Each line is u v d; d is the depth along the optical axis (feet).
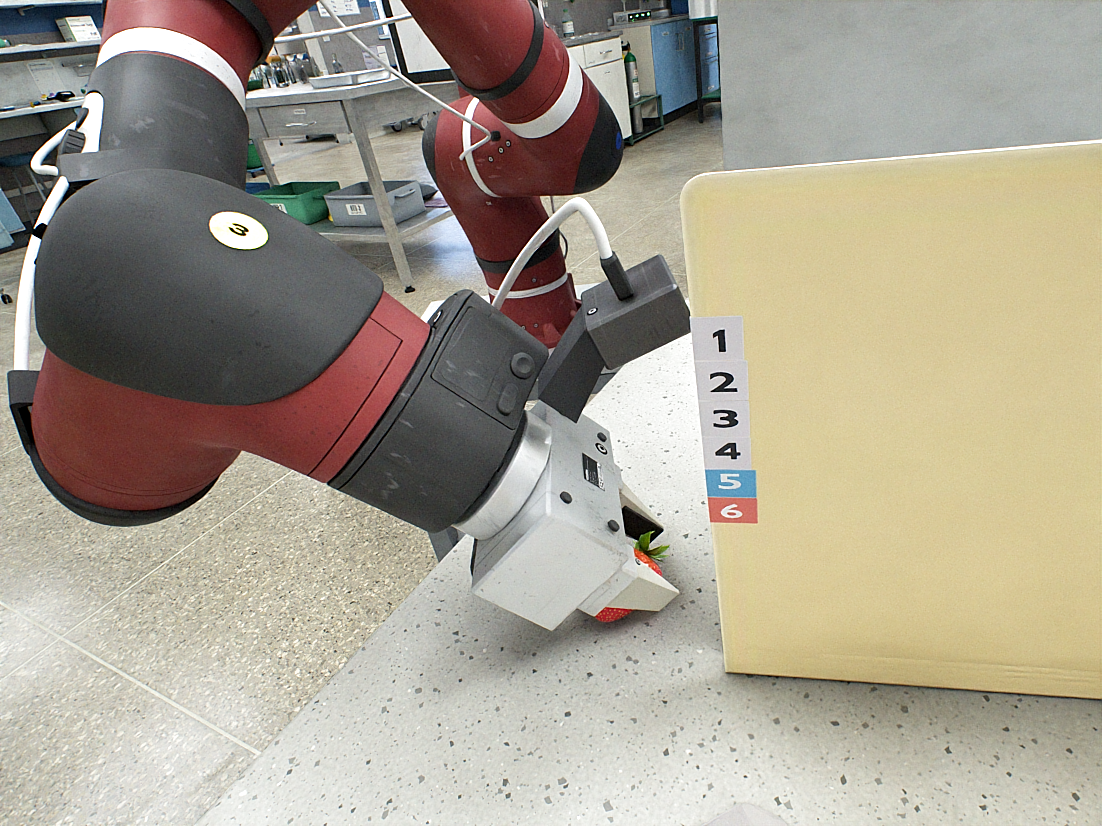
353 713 1.044
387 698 1.061
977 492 0.683
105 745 3.790
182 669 4.203
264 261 0.758
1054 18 1.730
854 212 0.502
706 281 0.562
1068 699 0.930
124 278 0.697
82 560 5.279
